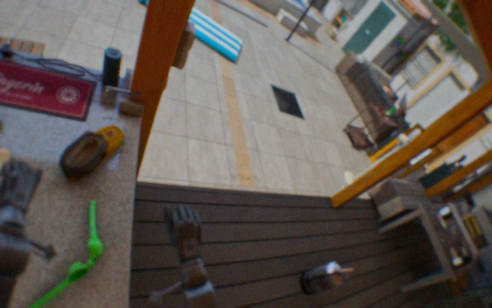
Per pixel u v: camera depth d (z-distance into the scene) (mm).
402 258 3190
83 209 705
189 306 497
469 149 5331
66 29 2171
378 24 6972
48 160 716
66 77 906
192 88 2720
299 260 2210
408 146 2215
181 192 1944
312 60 5642
